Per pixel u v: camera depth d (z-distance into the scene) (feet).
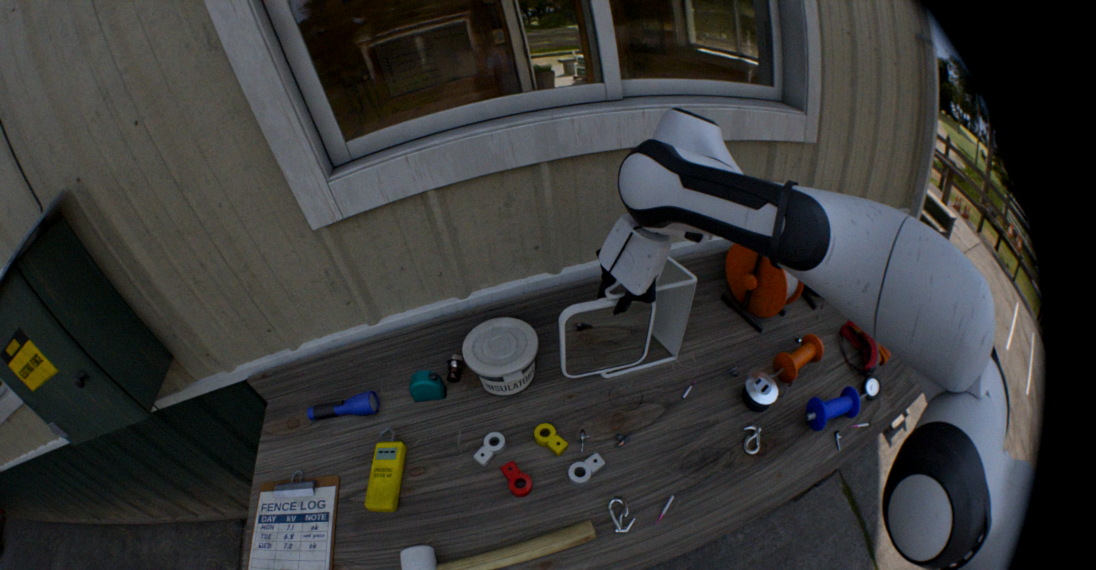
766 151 2.026
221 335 2.859
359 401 2.745
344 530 2.270
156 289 2.334
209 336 2.827
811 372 1.967
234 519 5.738
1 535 7.060
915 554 0.229
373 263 2.607
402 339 2.923
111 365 2.078
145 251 2.134
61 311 1.623
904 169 1.678
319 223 2.234
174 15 1.030
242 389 3.382
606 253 1.837
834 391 1.794
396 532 2.187
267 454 2.858
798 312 2.322
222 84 1.484
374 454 2.497
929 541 0.192
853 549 2.561
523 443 2.378
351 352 2.954
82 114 1.205
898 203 2.081
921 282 0.293
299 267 2.532
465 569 1.827
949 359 0.235
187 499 5.186
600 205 2.439
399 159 2.006
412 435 2.641
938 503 0.193
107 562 5.512
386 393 2.963
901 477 0.327
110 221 1.817
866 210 0.427
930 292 0.271
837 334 2.042
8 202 1.289
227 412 3.613
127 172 1.666
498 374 2.367
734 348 2.340
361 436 2.747
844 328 1.953
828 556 2.745
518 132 1.948
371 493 2.295
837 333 2.047
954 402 0.230
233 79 1.483
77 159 1.389
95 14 0.715
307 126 1.804
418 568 1.814
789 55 1.390
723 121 1.826
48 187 1.432
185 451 4.103
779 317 2.363
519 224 2.508
